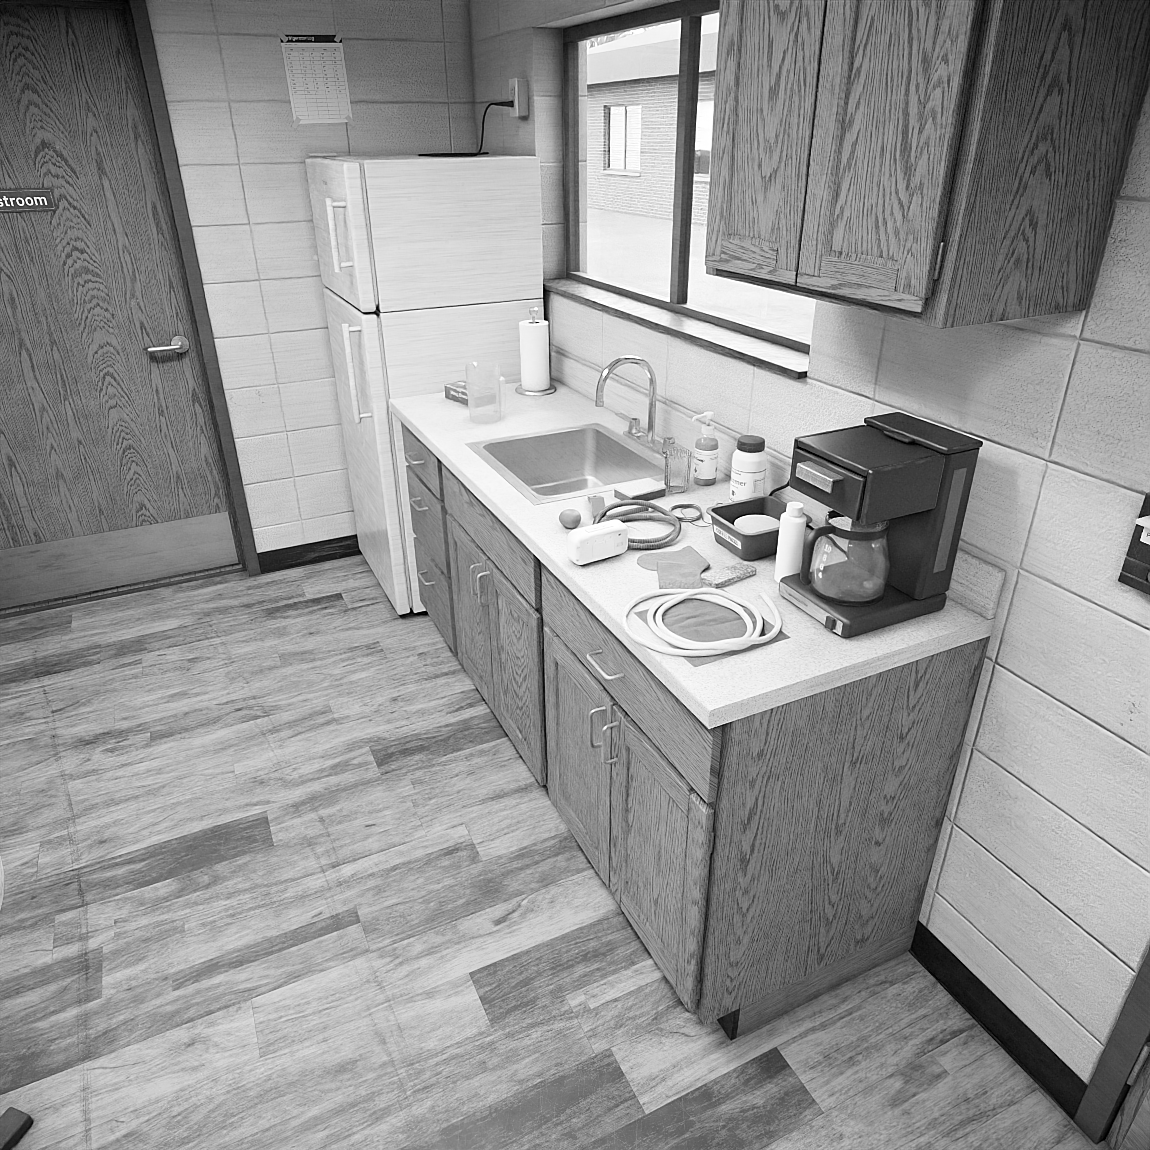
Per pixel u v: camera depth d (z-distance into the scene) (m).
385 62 3.157
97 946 2.035
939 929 1.905
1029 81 1.086
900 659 1.512
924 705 1.606
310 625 3.357
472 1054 1.788
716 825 1.508
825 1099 1.700
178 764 2.621
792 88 1.334
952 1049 1.790
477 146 3.411
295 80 3.056
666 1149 1.618
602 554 1.800
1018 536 1.508
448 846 2.311
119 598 3.566
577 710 1.989
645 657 1.516
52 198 2.980
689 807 1.544
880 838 1.736
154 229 3.154
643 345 2.552
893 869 1.812
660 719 1.577
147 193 3.099
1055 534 1.442
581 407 2.828
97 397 3.298
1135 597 1.338
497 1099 1.705
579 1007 1.883
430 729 2.765
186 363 3.386
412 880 2.207
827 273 1.347
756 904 1.635
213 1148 1.627
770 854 1.585
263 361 3.400
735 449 2.200
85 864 2.264
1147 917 1.434
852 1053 1.784
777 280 1.458
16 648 3.224
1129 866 1.445
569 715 2.046
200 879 2.215
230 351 3.332
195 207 3.083
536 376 2.947
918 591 1.559
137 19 2.786
